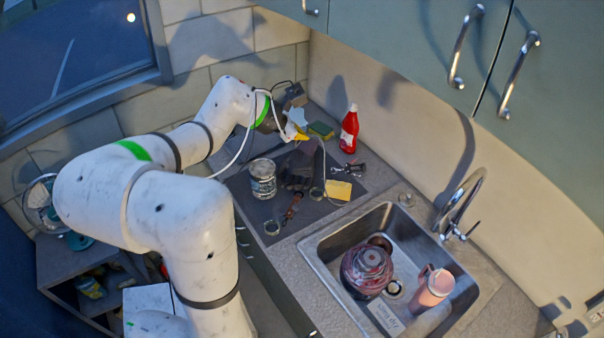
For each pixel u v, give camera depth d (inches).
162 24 33.42
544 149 12.98
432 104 33.54
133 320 20.74
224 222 12.89
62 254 35.80
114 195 11.85
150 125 42.24
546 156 12.99
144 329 20.27
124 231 12.05
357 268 33.33
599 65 8.27
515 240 28.83
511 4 11.39
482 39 13.92
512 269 30.14
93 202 11.85
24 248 33.51
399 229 40.76
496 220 30.74
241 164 44.31
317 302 29.73
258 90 28.52
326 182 38.92
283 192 40.61
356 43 23.24
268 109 29.80
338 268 39.73
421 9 16.54
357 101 45.81
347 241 39.98
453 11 14.67
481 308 28.05
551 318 25.16
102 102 34.59
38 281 31.48
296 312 41.75
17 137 28.14
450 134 32.89
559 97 11.11
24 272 30.47
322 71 50.46
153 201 12.10
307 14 27.01
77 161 13.10
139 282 44.48
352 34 23.15
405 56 19.56
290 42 47.83
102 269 46.72
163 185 12.61
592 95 9.25
